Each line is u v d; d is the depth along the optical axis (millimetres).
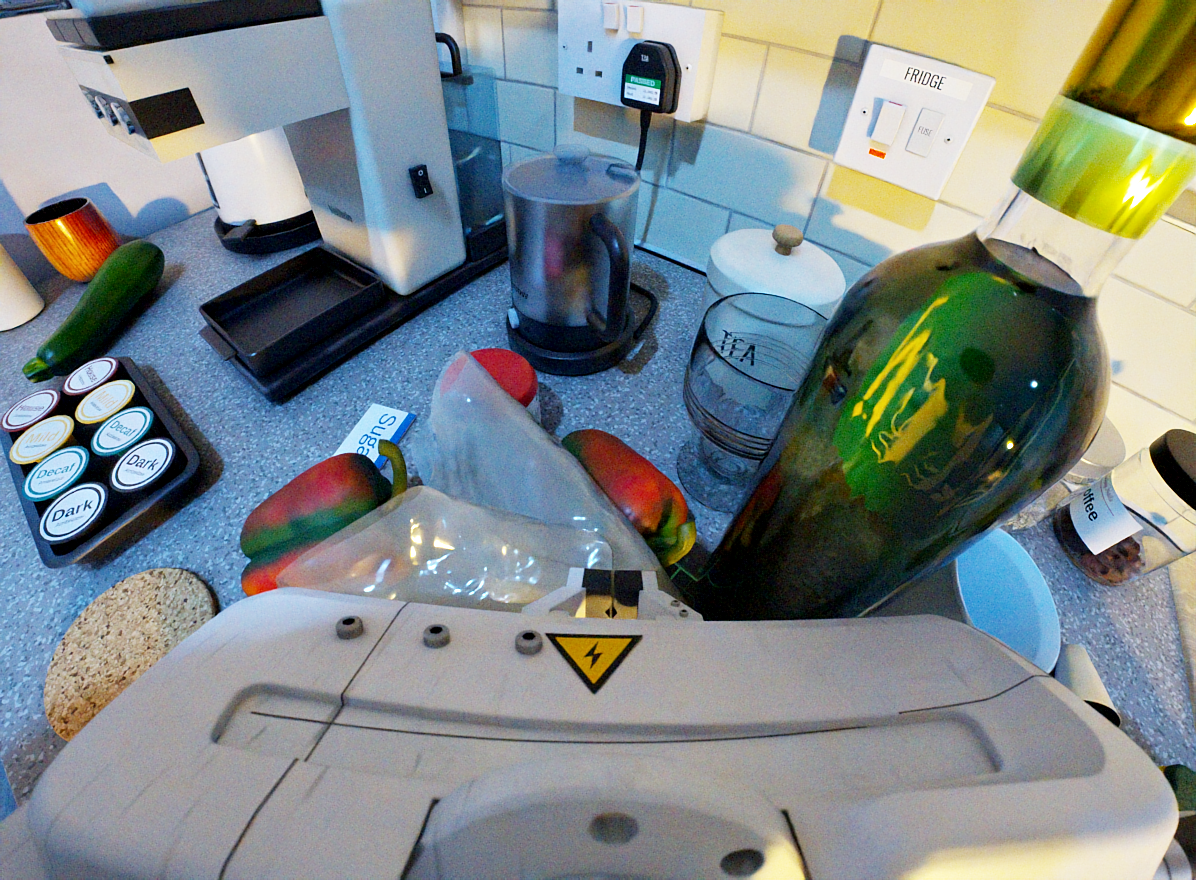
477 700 80
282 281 392
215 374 349
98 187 452
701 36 310
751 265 295
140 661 200
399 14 254
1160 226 238
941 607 173
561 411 347
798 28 298
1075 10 205
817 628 108
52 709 178
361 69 255
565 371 365
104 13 153
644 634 106
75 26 163
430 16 272
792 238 289
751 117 362
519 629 105
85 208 397
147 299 416
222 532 260
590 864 51
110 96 187
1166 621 253
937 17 247
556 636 103
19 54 342
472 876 52
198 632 88
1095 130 60
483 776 56
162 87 183
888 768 68
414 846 52
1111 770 52
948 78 246
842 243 386
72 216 386
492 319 413
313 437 315
